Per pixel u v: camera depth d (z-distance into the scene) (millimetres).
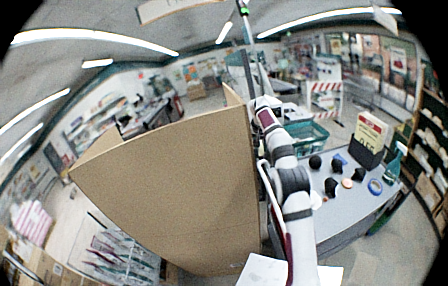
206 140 307
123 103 3660
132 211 446
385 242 654
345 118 2581
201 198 415
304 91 4643
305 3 1715
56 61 1101
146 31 2582
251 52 6973
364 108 2756
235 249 690
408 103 2299
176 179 366
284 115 1316
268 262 499
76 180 348
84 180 350
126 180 359
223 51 7557
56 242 1718
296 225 204
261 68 1008
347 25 1956
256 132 512
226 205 443
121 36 1760
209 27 4106
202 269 946
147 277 726
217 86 8629
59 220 2358
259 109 388
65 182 2700
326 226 495
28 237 1122
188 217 472
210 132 296
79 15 563
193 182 376
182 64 7911
